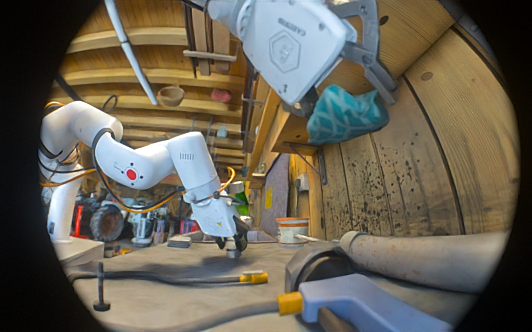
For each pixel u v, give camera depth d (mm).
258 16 121
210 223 319
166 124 3867
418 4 147
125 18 1424
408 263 137
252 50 154
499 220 108
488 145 135
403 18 177
